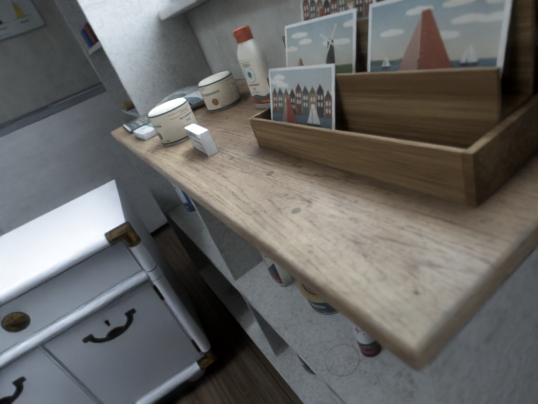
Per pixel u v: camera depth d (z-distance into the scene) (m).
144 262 0.890
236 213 0.409
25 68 2.050
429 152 0.290
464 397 0.257
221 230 0.798
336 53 0.443
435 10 0.323
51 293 0.830
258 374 1.073
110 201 1.018
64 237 0.906
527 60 0.287
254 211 0.398
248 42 0.690
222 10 1.055
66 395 0.924
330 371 0.579
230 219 0.405
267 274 0.835
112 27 1.160
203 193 0.489
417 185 0.322
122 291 0.894
